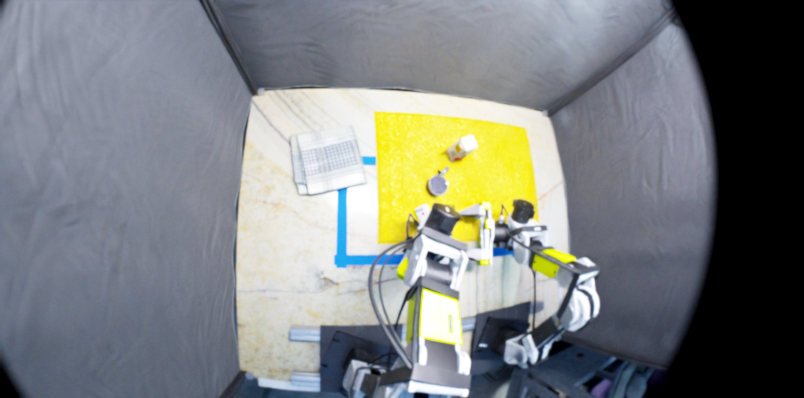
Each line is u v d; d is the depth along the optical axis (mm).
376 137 674
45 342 79
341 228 625
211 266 483
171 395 243
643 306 226
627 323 265
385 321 571
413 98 708
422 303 291
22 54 64
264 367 539
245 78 618
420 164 657
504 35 424
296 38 514
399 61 587
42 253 109
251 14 423
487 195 637
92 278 171
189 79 379
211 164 488
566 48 390
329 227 626
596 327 383
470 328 531
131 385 176
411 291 331
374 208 636
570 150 604
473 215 569
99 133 193
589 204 515
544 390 578
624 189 371
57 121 129
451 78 622
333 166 641
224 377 436
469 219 623
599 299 406
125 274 229
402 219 625
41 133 110
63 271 131
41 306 90
